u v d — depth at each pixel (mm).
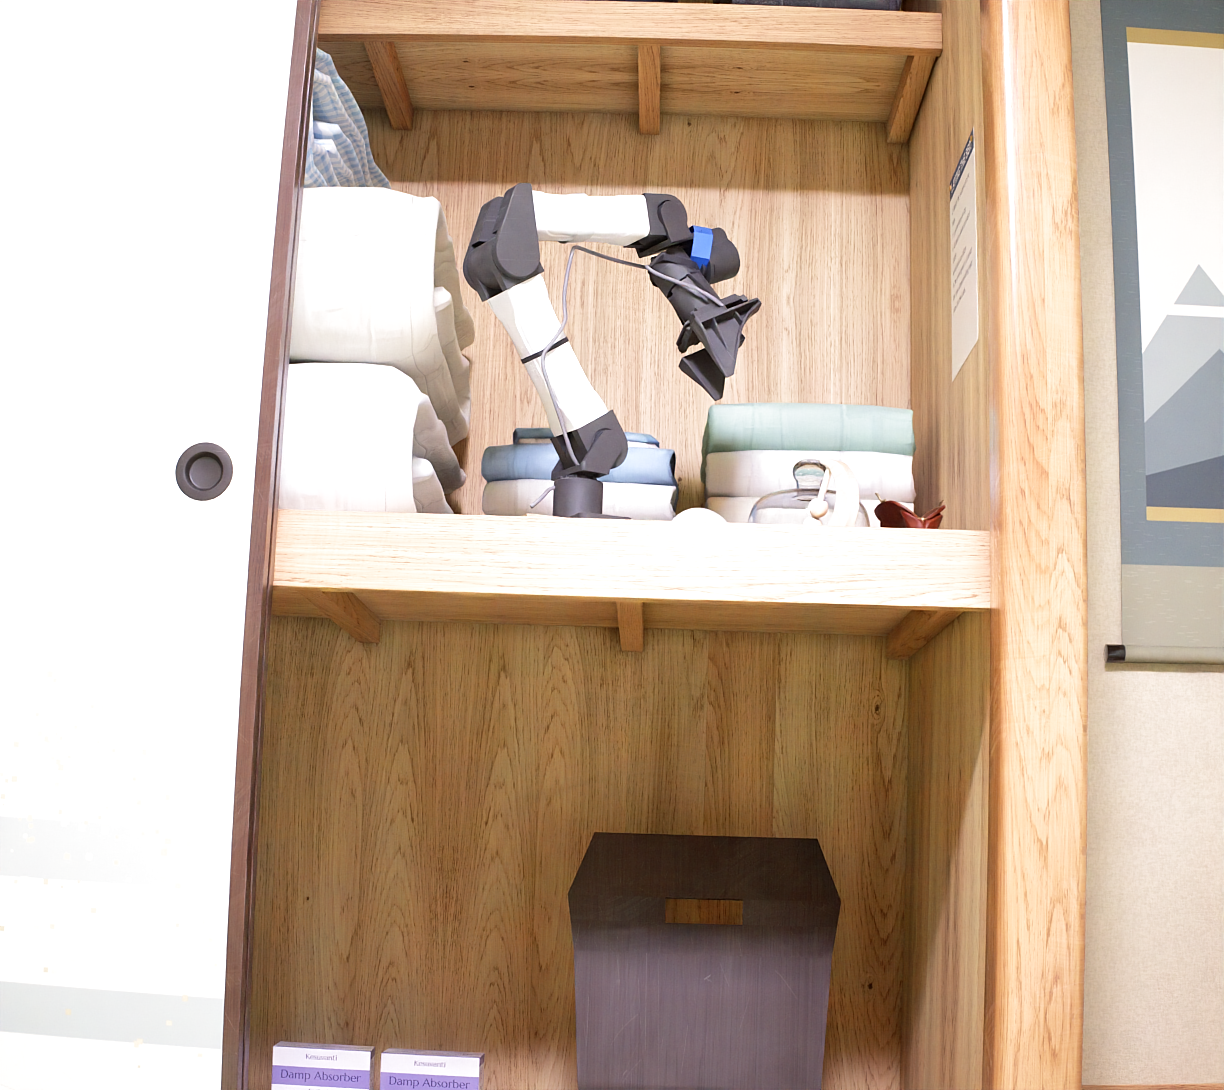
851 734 2915
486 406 3024
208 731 2018
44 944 1977
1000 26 2141
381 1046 2837
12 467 2078
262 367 2094
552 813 2900
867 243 3064
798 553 2115
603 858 2626
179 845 1995
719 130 3106
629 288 3056
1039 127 2113
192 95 2159
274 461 2088
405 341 2363
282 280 2111
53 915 1983
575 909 2600
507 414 3021
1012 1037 1924
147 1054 1953
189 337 2102
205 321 2105
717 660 2940
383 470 2263
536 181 3095
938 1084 2435
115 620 2043
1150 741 2538
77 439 2082
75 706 2025
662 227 2414
